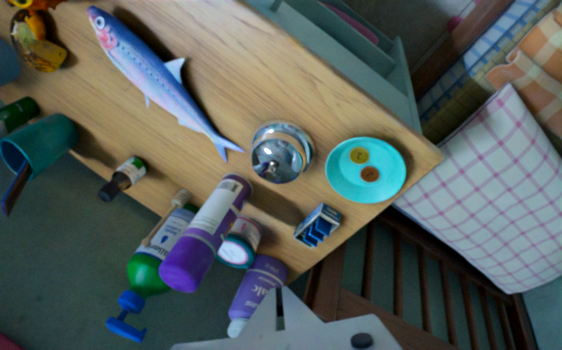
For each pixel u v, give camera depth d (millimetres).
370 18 970
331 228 424
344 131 360
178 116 368
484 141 563
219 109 374
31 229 383
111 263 430
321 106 348
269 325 143
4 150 368
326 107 348
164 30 330
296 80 337
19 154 392
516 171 558
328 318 507
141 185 477
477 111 598
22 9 318
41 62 338
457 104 655
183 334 427
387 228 851
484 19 651
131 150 439
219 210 363
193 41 332
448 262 886
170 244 407
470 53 669
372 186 390
